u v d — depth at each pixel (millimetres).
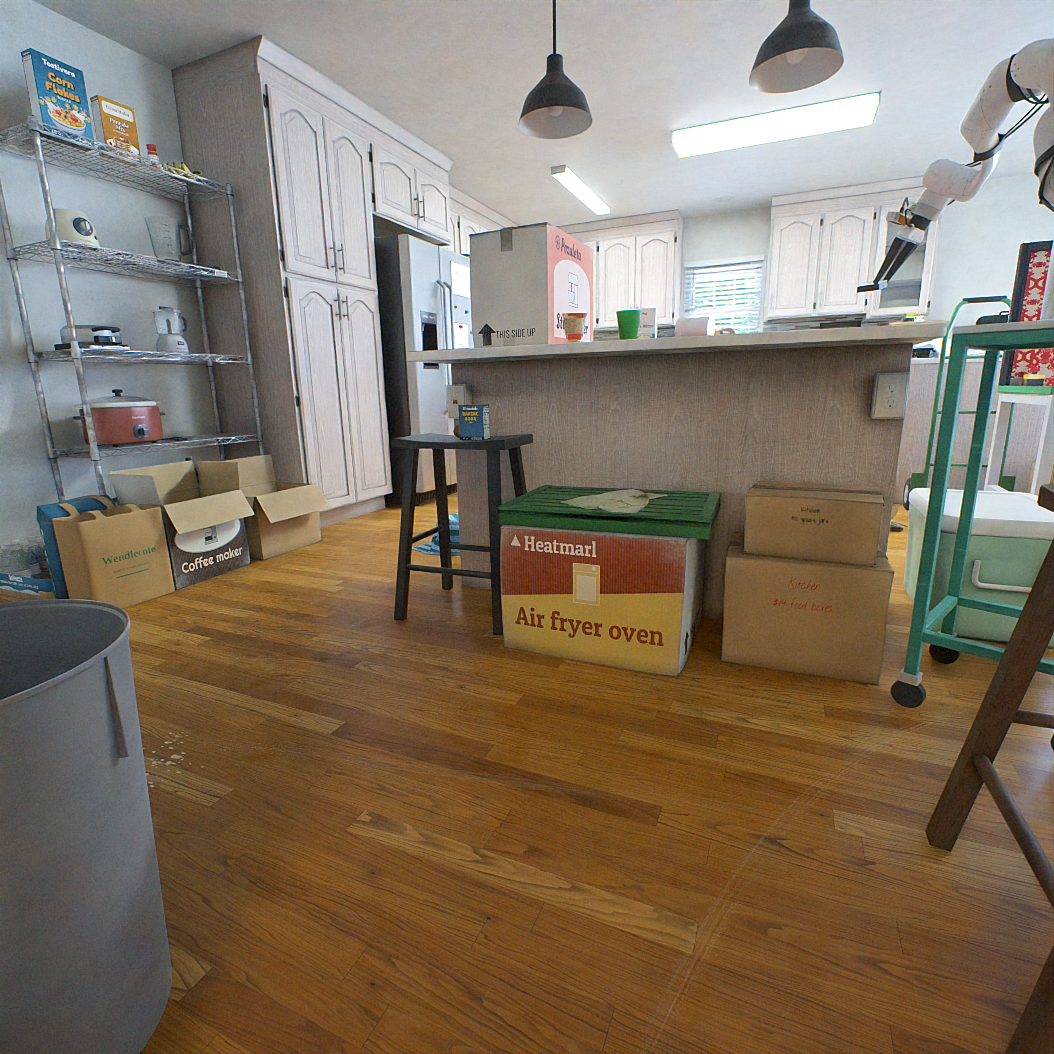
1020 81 1208
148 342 2978
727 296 5829
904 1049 686
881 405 1595
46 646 783
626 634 1616
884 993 751
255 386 3151
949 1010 727
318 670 1680
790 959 801
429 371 3885
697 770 1204
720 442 1844
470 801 1129
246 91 2806
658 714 1413
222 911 897
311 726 1397
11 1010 568
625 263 5901
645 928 854
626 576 1577
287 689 1575
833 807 1087
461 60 2964
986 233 4951
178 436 3168
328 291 3250
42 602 776
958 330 1208
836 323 5527
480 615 2062
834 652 1542
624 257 5892
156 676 1664
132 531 2210
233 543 2657
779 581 1557
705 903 892
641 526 1560
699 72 3129
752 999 749
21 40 2387
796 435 1749
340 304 3292
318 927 867
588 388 1980
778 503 1547
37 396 2507
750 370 1761
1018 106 3570
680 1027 719
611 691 1526
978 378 3420
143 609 2196
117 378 2853
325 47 2818
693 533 1511
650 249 5774
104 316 2775
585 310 2437
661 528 1540
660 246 5731
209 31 2663
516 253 2112
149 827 728
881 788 1134
